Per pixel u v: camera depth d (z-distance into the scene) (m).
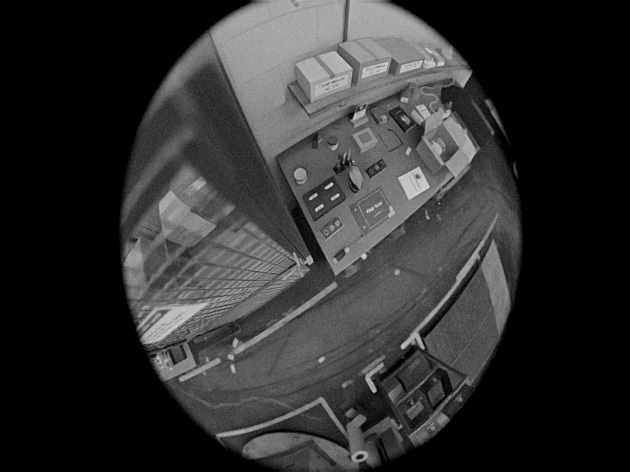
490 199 1.999
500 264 1.790
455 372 0.891
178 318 0.359
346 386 1.604
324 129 1.137
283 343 1.705
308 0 0.394
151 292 0.434
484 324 1.577
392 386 1.357
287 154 1.102
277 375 1.633
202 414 1.454
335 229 0.989
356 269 1.846
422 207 1.971
